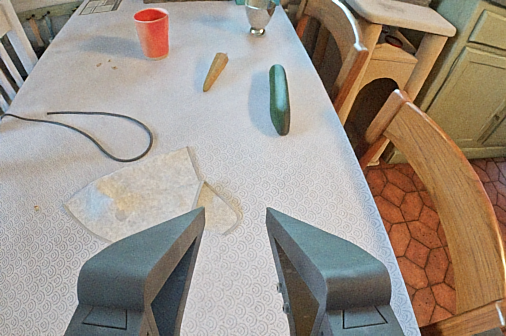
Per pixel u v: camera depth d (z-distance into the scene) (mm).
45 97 524
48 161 427
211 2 857
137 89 554
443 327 326
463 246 342
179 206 390
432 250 1228
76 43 662
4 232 342
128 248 82
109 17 763
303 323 96
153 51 596
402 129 472
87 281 65
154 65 610
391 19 813
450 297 1086
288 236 103
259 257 369
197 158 459
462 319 298
